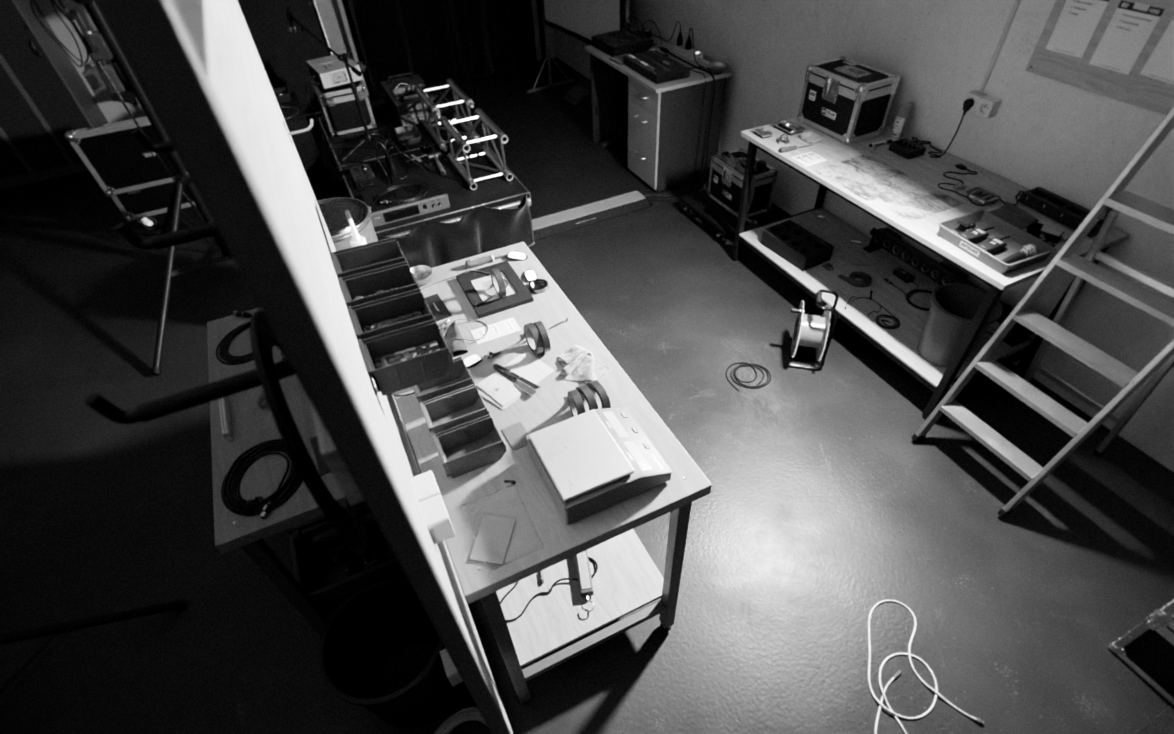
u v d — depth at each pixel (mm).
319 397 632
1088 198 2452
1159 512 2380
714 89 3979
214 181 462
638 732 1913
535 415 1683
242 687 2065
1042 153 2551
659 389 2984
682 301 3478
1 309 3729
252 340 847
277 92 4385
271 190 609
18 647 2200
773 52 3744
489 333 1944
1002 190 2638
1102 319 2558
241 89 700
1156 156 2208
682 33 4509
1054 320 2445
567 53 6425
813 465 2616
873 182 2739
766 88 3905
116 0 375
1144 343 2446
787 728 1902
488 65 6207
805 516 2439
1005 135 2662
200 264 3497
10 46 4438
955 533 2355
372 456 719
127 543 2493
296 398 1830
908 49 2936
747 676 2017
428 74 6007
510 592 2033
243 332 2072
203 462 2783
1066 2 2286
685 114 4084
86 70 5077
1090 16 2234
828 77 2981
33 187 4944
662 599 2005
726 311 3394
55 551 2481
